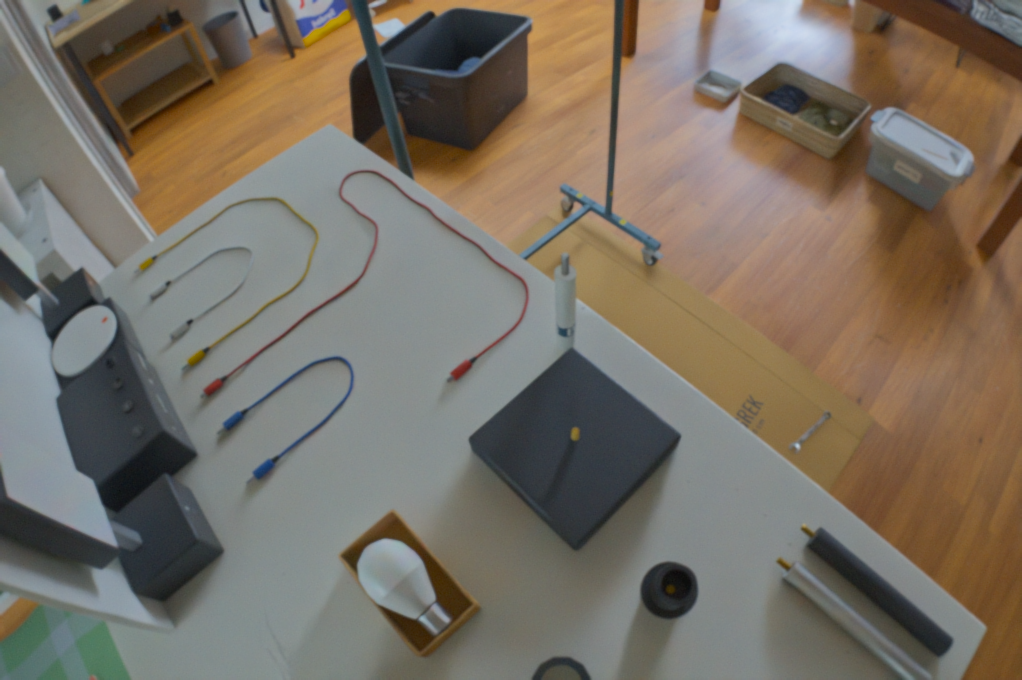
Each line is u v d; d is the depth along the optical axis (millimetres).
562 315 589
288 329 701
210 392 652
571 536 496
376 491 571
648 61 2386
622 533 523
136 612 447
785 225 1735
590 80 2316
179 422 625
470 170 2019
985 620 976
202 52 2569
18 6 1376
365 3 726
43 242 900
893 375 1385
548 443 551
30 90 932
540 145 2068
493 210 1883
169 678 463
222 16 2737
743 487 534
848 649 427
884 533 1151
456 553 527
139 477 555
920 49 2441
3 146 951
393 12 2977
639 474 523
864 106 1979
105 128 2554
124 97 2715
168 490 529
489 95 1986
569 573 506
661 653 454
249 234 822
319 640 486
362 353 673
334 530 550
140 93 2682
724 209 1797
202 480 592
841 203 1776
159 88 2667
